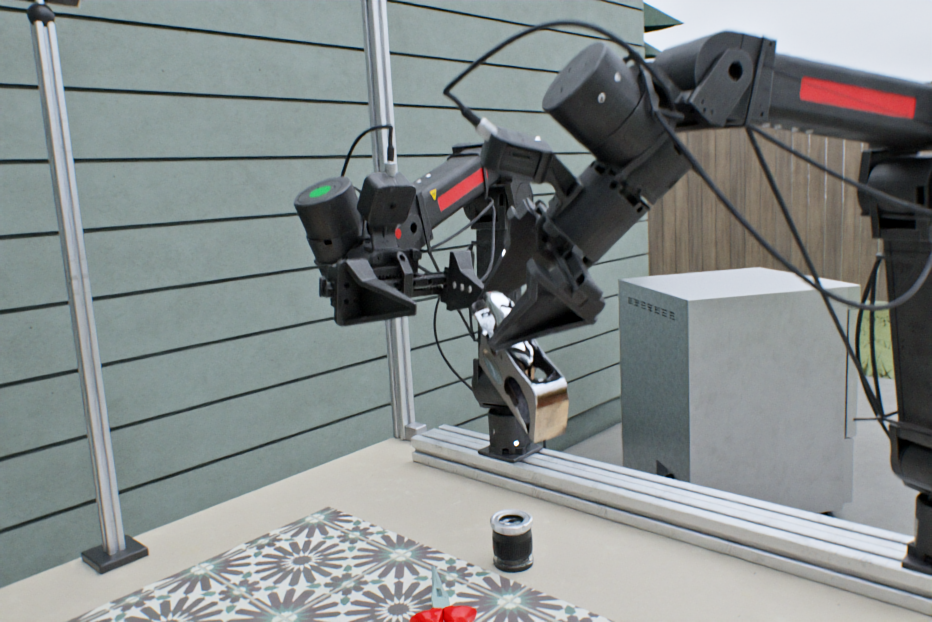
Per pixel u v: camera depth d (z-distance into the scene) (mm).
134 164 1898
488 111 2851
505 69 2906
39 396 1771
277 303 2229
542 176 535
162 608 808
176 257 1993
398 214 733
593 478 993
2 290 1701
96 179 1833
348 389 2445
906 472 712
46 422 1786
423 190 866
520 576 832
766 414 2460
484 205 1029
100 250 1851
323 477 1156
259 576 864
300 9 2221
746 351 2415
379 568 866
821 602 749
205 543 957
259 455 2218
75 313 870
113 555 913
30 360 1752
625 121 511
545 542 907
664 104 556
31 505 1774
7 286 1708
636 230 3692
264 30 2140
